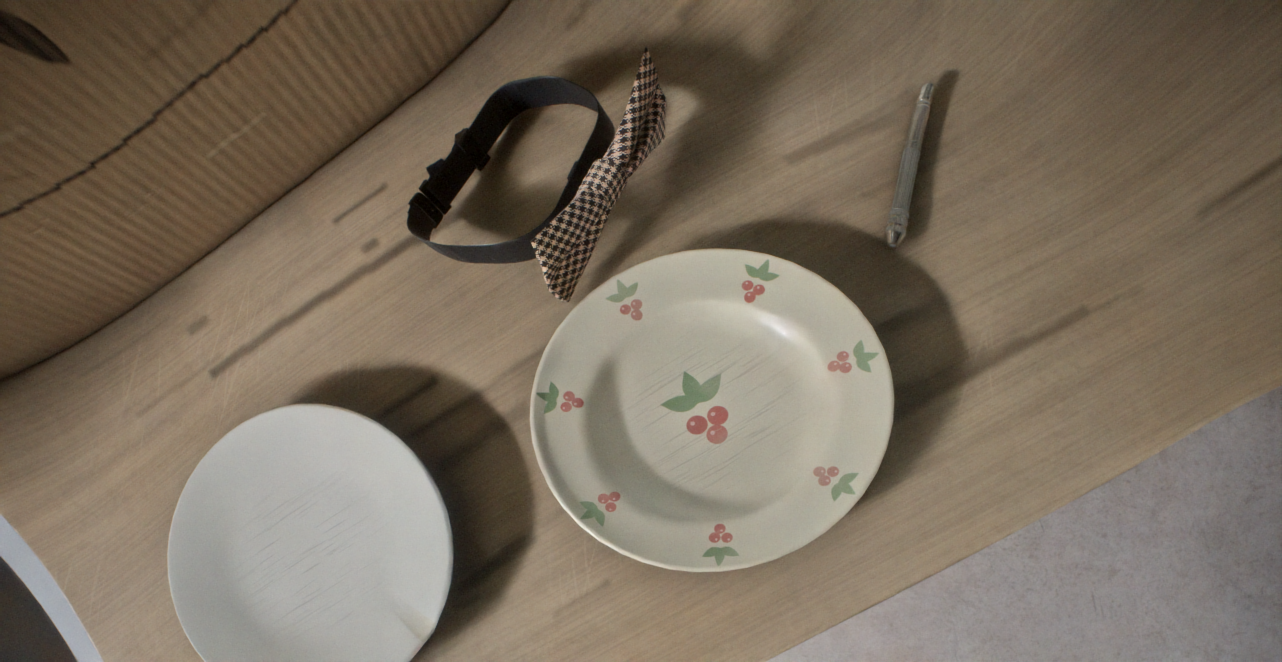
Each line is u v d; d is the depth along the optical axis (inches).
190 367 15.15
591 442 13.09
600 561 13.70
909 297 12.72
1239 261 11.80
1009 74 12.34
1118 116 12.08
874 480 12.88
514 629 13.99
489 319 13.97
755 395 12.94
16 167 12.85
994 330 12.50
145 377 15.36
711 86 13.20
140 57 12.24
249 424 13.93
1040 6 12.29
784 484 12.79
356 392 14.45
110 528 15.57
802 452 12.76
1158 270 11.98
